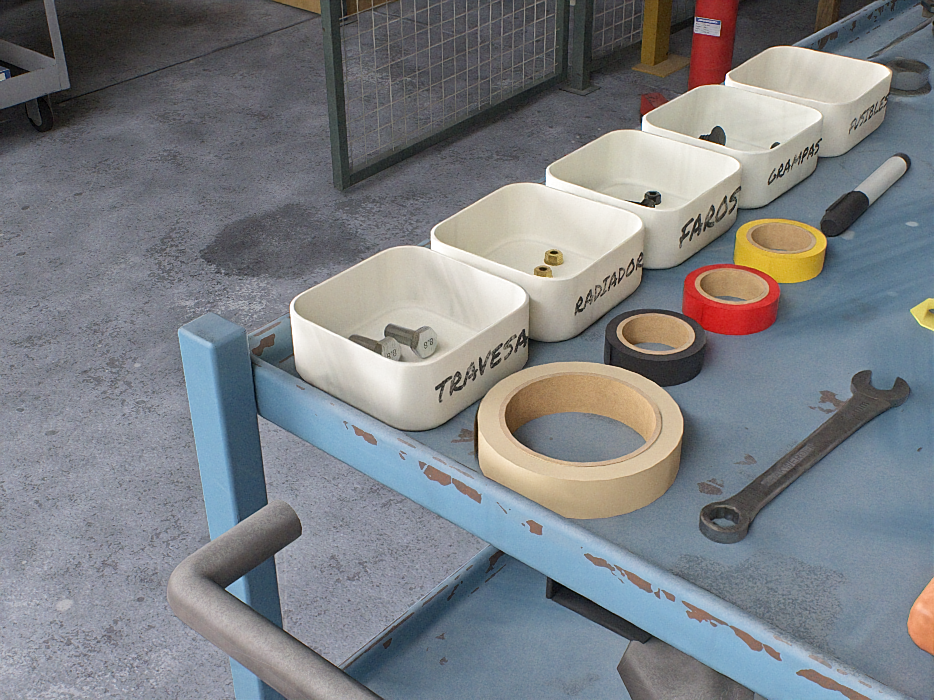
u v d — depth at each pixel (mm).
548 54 3894
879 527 586
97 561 1935
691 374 690
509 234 824
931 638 508
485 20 4189
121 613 1838
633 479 586
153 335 2500
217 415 660
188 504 2049
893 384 686
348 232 2875
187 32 4115
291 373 703
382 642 908
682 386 687
